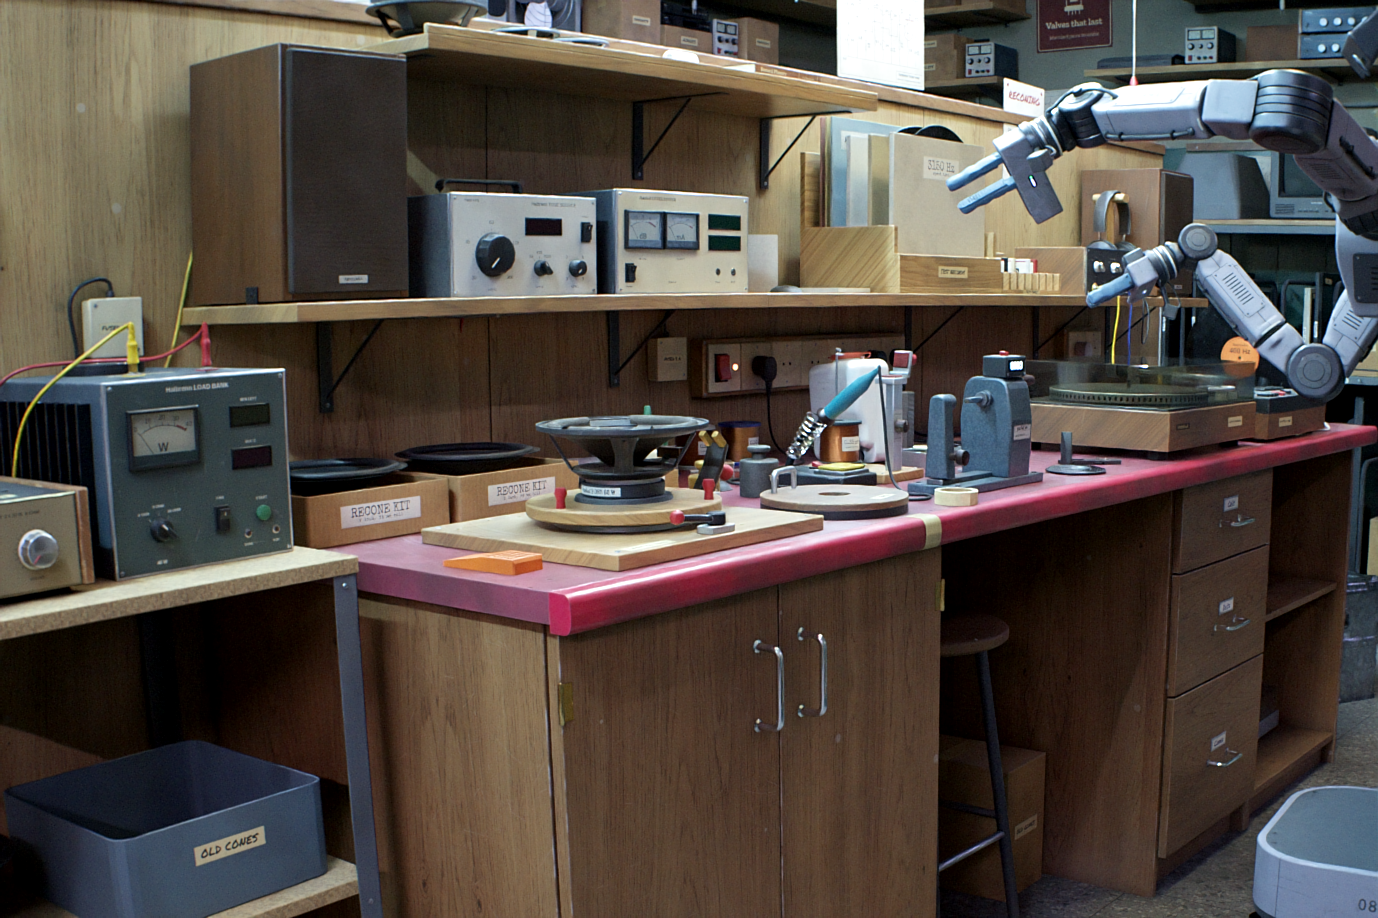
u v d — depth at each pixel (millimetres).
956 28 6544
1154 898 2930
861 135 2808
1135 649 2859
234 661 1905
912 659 2085
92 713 1817
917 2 3066
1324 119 1849
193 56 1802
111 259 1757
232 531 1570
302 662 1812
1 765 1719
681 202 2230
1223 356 3677
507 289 1982
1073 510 2345
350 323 2072
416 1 1887
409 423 2183
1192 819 2995
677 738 1710
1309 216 5348
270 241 1730
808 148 2848
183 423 1502
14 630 1291
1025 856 2966
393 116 1807
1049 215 2132
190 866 1514
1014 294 3092
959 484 2257
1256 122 1863
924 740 2136
